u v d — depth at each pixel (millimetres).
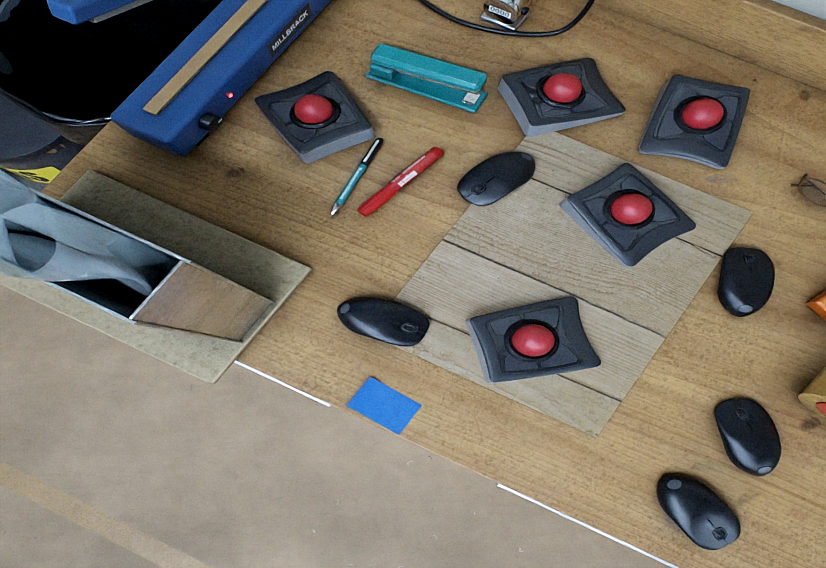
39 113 1015
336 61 810
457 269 744
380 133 786
